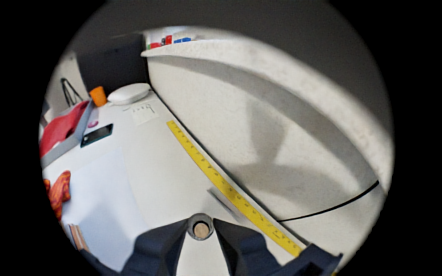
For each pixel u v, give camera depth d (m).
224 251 0.055
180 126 0.314
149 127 0.281
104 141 0.196
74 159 0.115
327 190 0.080
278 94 0.098
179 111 0.338
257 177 0.184
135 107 0.344
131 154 0.202
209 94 0.186
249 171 0.195
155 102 0.396
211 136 0.247
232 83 0.138
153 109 0.353
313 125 0.080
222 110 0.180
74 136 0.124
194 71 0.187
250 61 0.062
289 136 0.108
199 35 0.172
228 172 0.261
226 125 0.190
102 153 0.171
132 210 0.122
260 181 0.182
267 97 0.110
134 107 0.343
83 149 0.148
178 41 0.125
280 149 0.125
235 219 0.155
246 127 0.156
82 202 0.074
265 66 0.056
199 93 0.208
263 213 0.172
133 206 0.128
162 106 0.381
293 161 0.115
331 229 0.071
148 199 0.149
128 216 0.111
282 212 0.163
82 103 0.206
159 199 0.156
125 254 0.060
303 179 0.109
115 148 0.196
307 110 0.080
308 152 0.094
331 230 0.071
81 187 0.091
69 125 0.123
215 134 0.230
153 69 0.412
